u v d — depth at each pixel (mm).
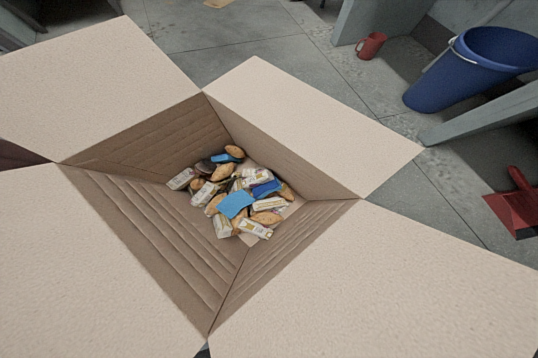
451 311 108
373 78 731
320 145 226
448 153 590
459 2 655
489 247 473
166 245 227
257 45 811
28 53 184
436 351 99
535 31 533
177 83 254
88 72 209
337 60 775
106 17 890
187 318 158
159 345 140
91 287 150
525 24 544
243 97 258
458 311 107
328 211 252
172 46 802
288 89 256
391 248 150
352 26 726
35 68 189
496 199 497
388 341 109
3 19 711
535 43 456
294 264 175
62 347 123
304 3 963
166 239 239
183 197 442
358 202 203
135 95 236
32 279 141
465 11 651
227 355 138
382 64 767
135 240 197
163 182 434
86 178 235
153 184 381
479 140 612
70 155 224
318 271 160
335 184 225
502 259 118
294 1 970
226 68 747
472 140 612
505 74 434
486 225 496
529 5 525
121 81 225
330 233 186
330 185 245
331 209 250
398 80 728
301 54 789
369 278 140
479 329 99
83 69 206
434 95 566
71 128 217
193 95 269
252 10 930
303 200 515
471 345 96
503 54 510
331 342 119
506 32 477
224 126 400
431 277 125
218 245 337
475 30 478
